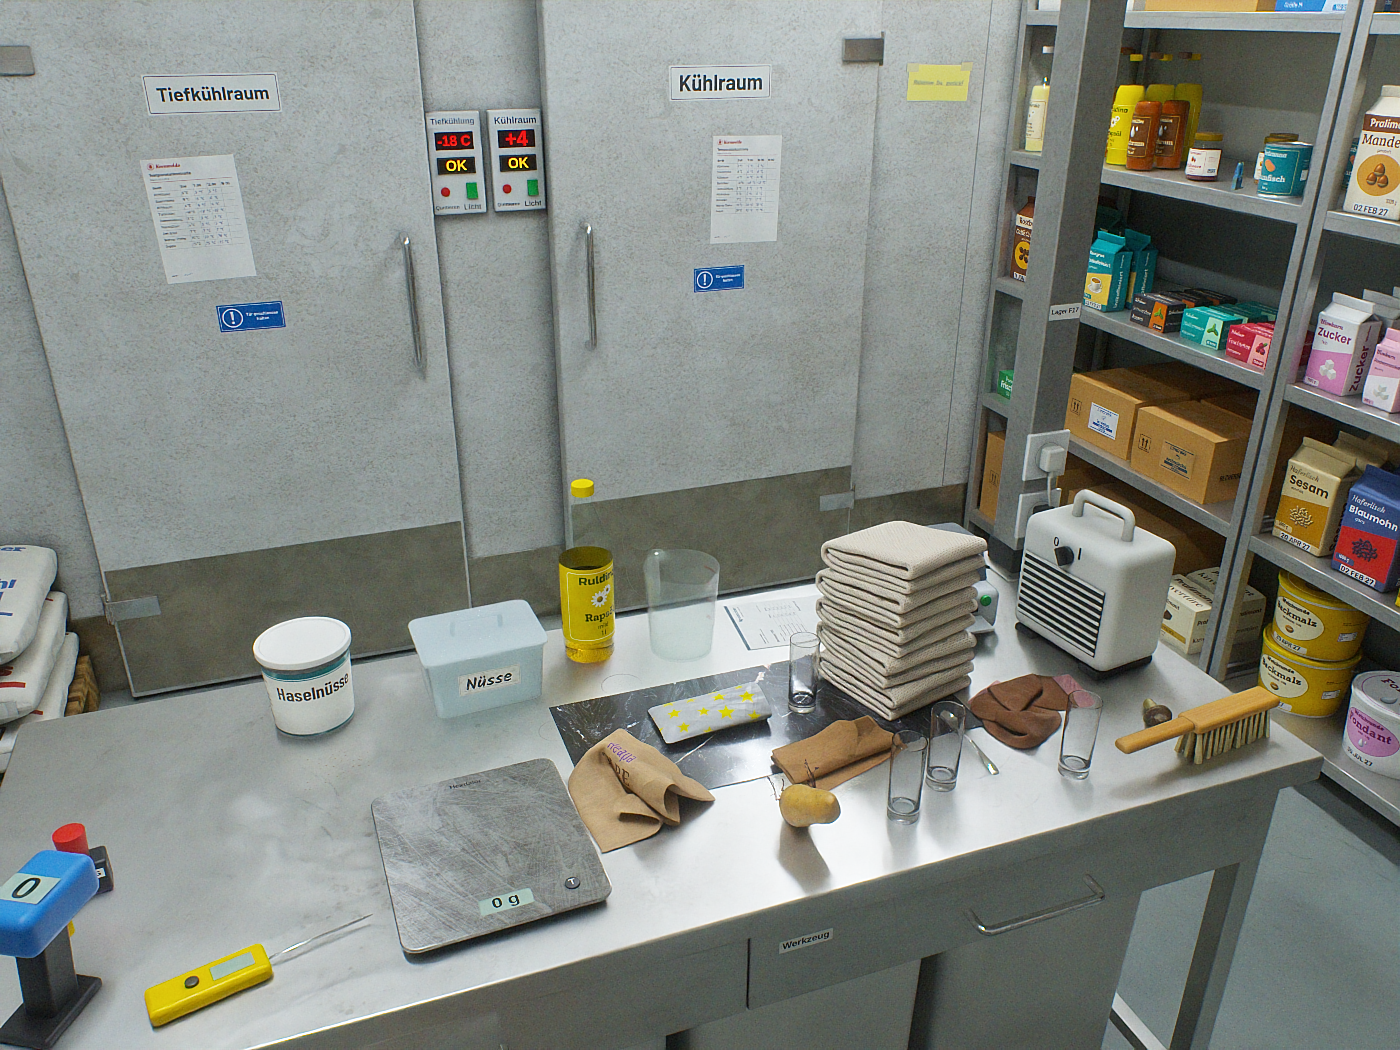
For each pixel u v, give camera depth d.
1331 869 2.587
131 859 1.346
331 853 1.356
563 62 2.907
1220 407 3.167
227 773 1.496
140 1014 1.139
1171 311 3.036
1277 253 3.224
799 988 1.360
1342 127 2.416
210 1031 1.121
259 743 1.557
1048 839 1.398
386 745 1.553
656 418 3.411
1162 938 2.395
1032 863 1.419
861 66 3.188
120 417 2.882
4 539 2.984
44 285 2.703
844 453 3.700
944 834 1.388
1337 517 2.661
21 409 2.872
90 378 2.820
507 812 1.397
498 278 3.159
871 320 3.631
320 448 3.093
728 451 3.545
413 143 2.861
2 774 2.670
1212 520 2.939
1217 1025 2.191
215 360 2.906
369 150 2.832
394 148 2.850
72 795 1.454
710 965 1.290
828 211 3.333
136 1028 1.124
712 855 1.353
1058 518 1.738
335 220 2.870
